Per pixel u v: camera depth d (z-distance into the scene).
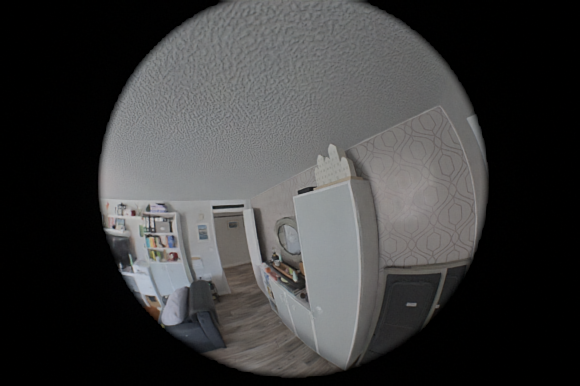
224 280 1.637
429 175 0.305
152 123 0.171
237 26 0.065
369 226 0.446
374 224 0.504
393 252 0.421
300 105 0.332
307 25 0.085
